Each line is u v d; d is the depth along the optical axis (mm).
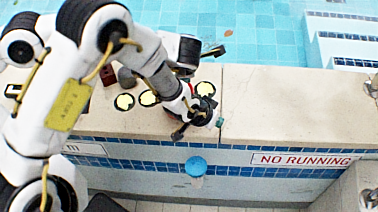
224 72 1092
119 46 421
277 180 1306
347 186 1103
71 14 386
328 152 1039
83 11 377
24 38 504
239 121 987
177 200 1655
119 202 1734
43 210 424
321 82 1046
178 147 1107
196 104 675
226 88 1055
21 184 398
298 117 981
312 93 1025
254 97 1030
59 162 585
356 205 1000
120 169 1353
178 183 1434
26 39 506
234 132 968
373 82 978
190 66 624
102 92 1078
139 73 545
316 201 1458
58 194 550
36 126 389
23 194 398
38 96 391
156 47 497
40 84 395
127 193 1638
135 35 450
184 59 614
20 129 394
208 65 1111
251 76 1076
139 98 1054
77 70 396
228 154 1120
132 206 1718
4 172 402
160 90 598
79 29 374
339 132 942
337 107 990
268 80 1063
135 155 1204
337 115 975
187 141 1004
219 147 1071
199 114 684
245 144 987
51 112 394
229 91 1048
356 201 1005
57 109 399
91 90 431
